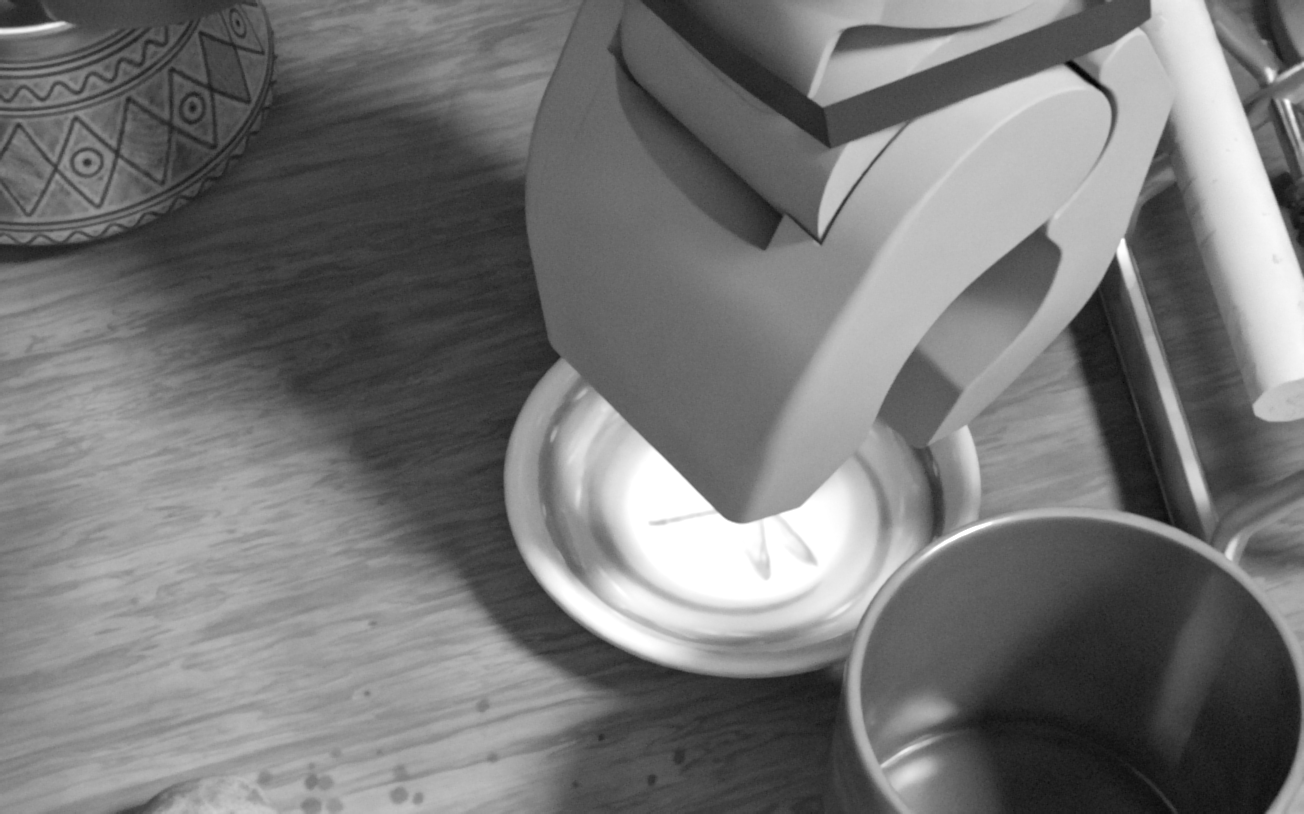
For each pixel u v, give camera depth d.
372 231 0.726
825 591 0.668
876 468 0.684
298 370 0.705
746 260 0.563
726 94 0.549
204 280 0.717
